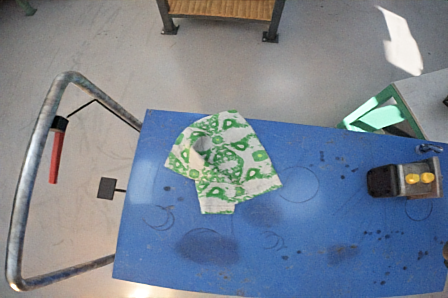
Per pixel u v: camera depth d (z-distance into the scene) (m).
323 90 1.537
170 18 1.530
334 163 0.644
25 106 1.514
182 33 1.658
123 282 1.225
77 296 1.190
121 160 1.415
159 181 0.631
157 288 1.220
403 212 0.605
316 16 1.715
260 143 0.656
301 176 0.635
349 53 1.621
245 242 0.591
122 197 1.358
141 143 0.658
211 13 1.445
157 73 1.568
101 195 1.084
